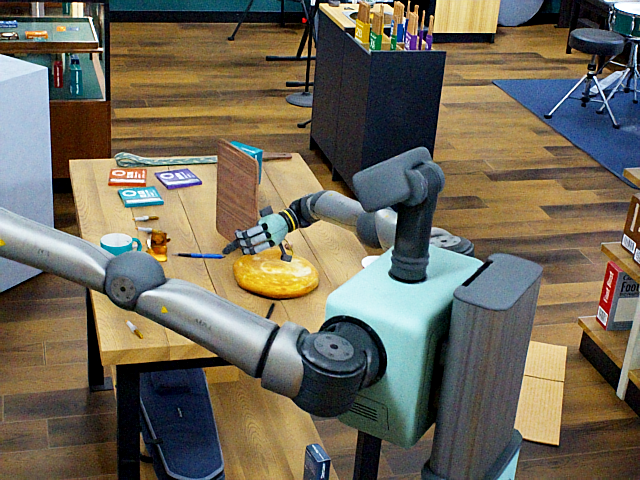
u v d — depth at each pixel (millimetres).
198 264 2770
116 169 3276
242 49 7529
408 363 1717
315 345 1663
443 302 1771
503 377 1758
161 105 6317
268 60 7329
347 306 1742
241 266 2677
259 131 6036
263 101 6523
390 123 4931
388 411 1781
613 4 6707
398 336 1705
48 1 4632
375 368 1719
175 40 7613
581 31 6498
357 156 5032
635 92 7040
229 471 2946
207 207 3099
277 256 2757
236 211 2836
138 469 2578
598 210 5356
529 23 8847
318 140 5663
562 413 3696
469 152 5977
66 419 3456
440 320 1762
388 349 1724
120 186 3190
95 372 3611
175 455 2802
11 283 4173
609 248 3833
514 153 6016
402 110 4917
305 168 3429
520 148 6098
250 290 2621
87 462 3266
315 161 5681
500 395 1774
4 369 3690
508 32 8537
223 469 2795
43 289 4217
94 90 5011
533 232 5056
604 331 3976
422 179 1724
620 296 3921
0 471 3198
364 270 1845
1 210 1767
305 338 1685
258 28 8082
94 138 4960
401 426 1789
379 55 4766
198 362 2501
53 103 4836
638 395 3707
